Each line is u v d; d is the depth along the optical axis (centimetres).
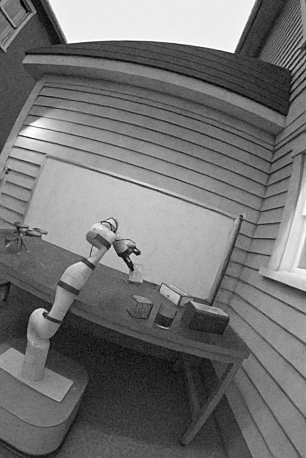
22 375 66.9
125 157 177.6
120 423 86.4
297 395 59.2
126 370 139.7
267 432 60.5
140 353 171.0
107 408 95.3
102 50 160.3
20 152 183.0
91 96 181.6
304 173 118.1
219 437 86.6
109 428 80.6
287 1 168.0
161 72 160.0
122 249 119.2
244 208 172.7
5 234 132.4
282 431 54.5
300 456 39.0
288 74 151.9
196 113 175.6
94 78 181.0
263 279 131.7
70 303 74.3
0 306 152.5
